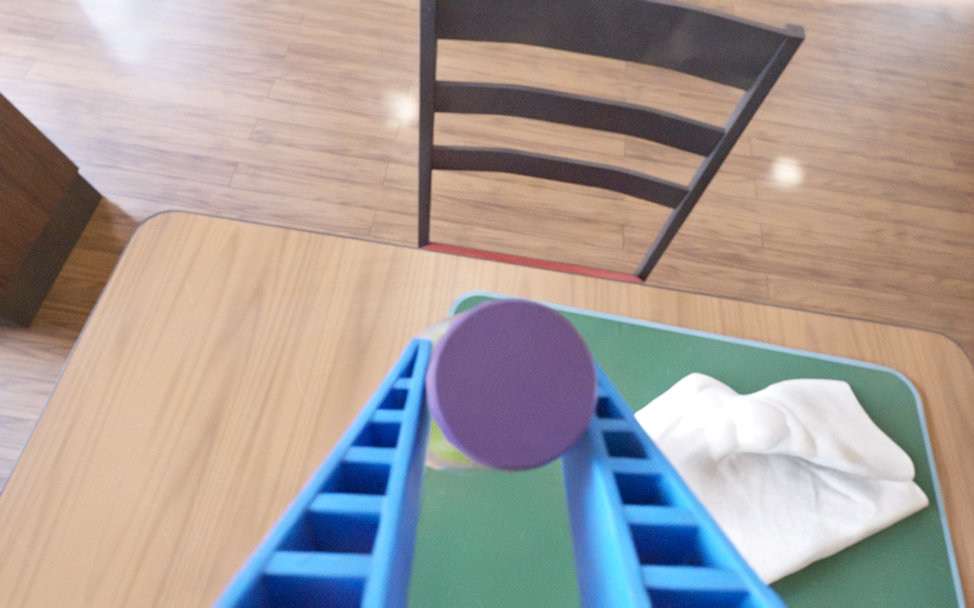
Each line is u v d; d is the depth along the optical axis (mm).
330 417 370
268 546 56
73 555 320
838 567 352
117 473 342
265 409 368
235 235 426
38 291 1127
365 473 70
